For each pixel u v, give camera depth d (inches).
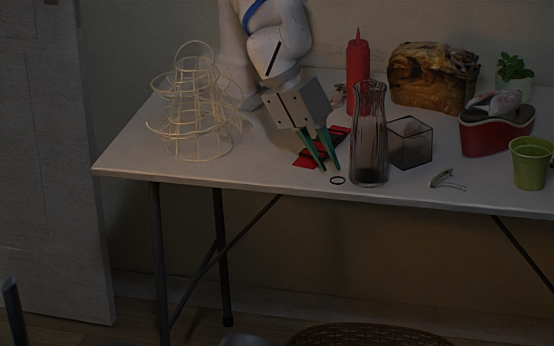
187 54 114.87
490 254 116.82
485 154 93.54
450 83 98.96
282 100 87.91
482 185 89.55
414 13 106.79
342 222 119.50
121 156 95.83
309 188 90.11
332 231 120.32
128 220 126.35
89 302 124.73
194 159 94.93
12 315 36.21
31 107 115.09
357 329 115.61
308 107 86.39
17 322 36.47
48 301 126.48
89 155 115.52
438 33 107.11
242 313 127.56
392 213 117.48
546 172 87.99
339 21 109.10
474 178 90.60
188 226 124.67
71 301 125.46
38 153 117.60
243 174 92.37
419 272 119.99
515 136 94.67
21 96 114.64
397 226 118.05
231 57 104.20
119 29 115.47
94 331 125.19
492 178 90.50
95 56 117.65
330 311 124.62
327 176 91.64
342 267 122.12
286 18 86.00
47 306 126.89
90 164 116.00
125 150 96.79
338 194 89.57
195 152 96.05
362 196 89.12
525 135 95.89
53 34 110.04
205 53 106.52
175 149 96.65
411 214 116.97
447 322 121.48
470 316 120.40
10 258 125.17
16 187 120.31
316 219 120.13
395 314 122.67
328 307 124.44
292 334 123.80
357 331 115.65
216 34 113.02
